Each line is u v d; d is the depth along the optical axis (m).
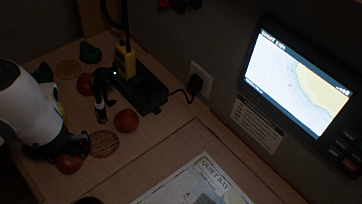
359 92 0.521
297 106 0.641
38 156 0.730
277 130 0.752
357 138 0.568
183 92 0.967
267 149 0.818
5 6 1.362
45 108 0.566
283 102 0.665
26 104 0.510
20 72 0.497
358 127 0.555
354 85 0.522
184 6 0.786
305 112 0.632
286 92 0.645
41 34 1.568
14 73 0.488
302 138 0.676
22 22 1.461
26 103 0.509
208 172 0.818
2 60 0.497
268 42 0.617
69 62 0.996
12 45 1.502
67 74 0.966
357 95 0.527
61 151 0.759
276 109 0.694
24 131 0.558
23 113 0.515
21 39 1.513
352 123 0.561
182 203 0.764
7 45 1.485
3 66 0.489
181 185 0.791
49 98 0.621
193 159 0.837
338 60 0.541
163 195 0.773
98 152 0.827
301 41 0.562
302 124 0.655
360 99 0.526
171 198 0.770
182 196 0.775
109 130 0.870
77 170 0.776
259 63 0.663
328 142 0.625
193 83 0.874
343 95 0.546
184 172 0.813
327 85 0.561
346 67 0.532
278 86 0.654
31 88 0.513
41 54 1.644
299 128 0.668
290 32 0.575
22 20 1.455
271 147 0.801
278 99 0.672
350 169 0.611
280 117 0.696
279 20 0.593
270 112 0.713
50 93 0.631
